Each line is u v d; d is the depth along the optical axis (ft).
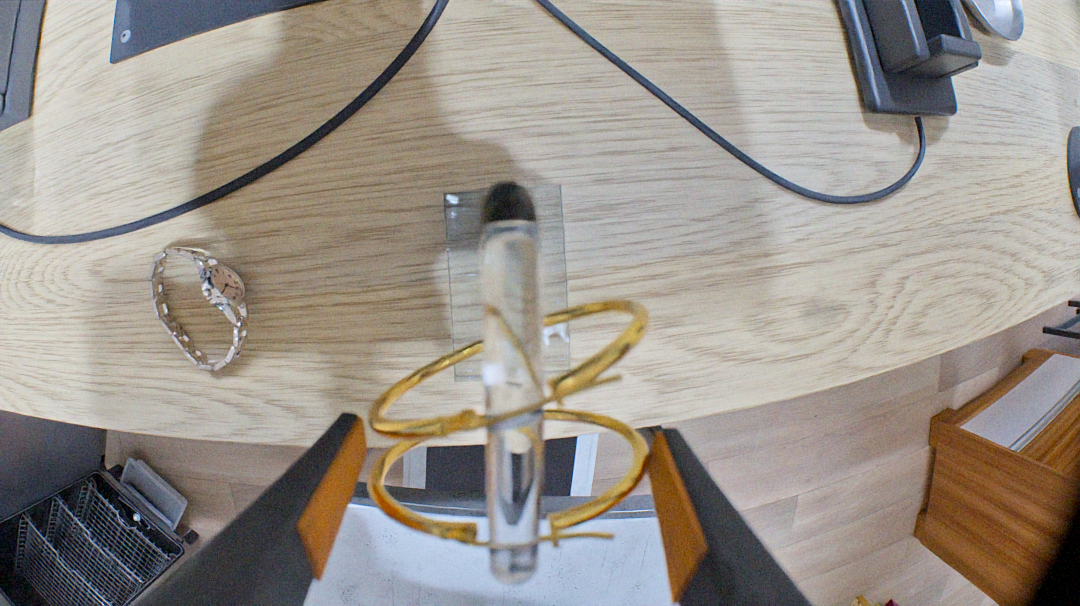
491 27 0.757
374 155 0.782
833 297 0.683
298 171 0.798
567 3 0.741
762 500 3.545
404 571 1.353
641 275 0.730
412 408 0.776
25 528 2.909
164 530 3.924
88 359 0.864
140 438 4.311
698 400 0.717
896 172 0.660
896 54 0.561
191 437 0.831
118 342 0.851
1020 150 0.590
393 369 0.779
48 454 3.201
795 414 3.516
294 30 0.800
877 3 0.573
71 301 0.869
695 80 0.716
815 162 0.687
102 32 0.861
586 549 1.283
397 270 0.778
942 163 0.639
